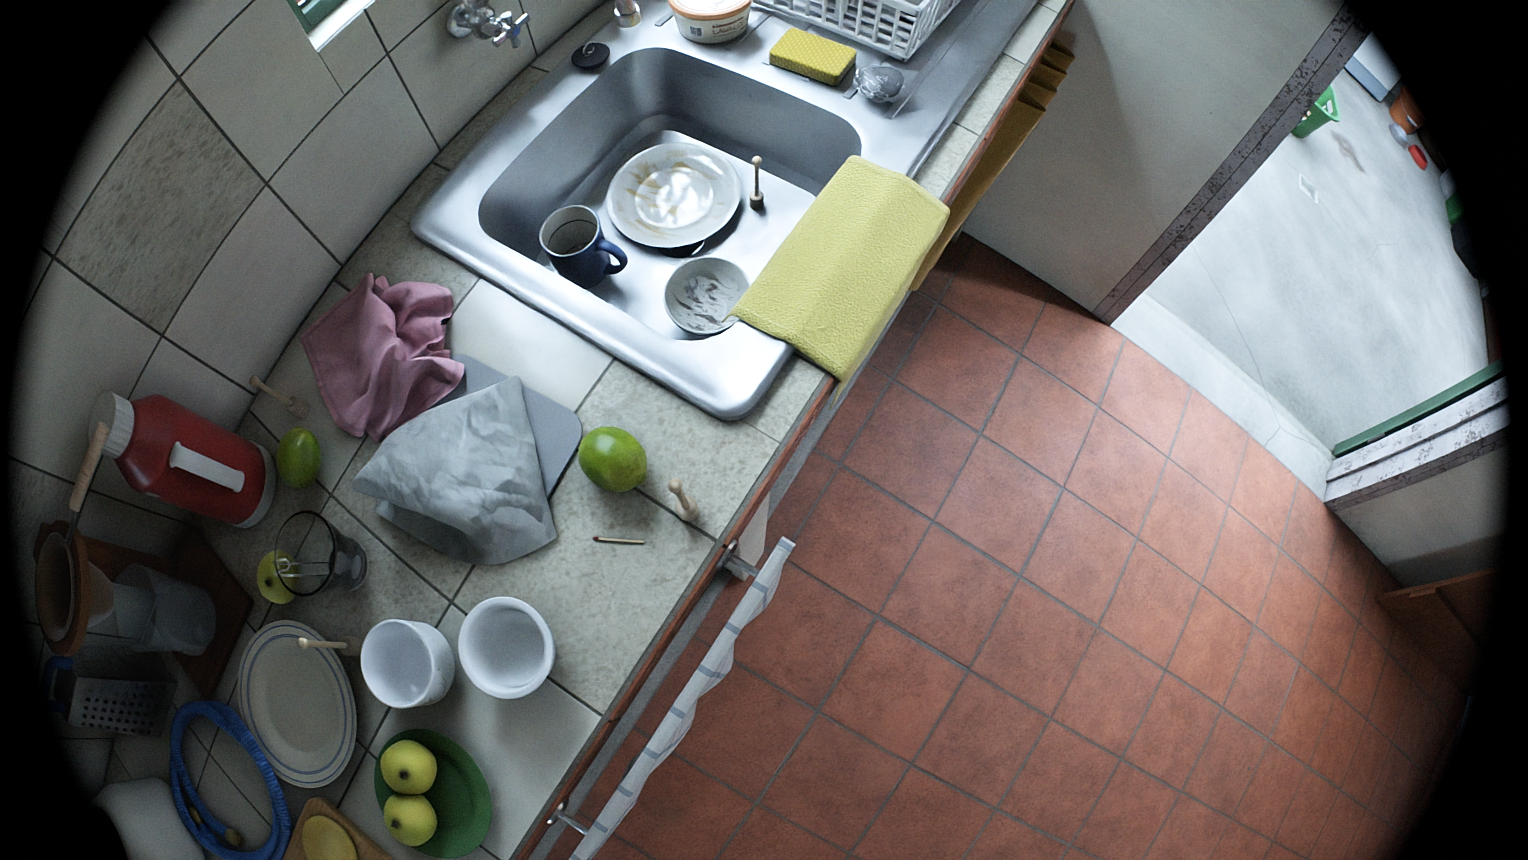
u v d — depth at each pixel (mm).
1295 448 1628
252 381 583
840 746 1452
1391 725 1393
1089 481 1600
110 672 483
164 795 527
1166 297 1735
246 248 565
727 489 670
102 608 417
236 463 588
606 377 698
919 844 1392
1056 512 1581
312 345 709
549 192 868
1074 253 1562
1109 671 1485
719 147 946
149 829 455
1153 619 1514
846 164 759
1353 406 1668
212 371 602
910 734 1458
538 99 790
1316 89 700
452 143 781
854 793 1425
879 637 1512
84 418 424
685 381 684
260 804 573
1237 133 927
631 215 912
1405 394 1689
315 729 596
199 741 586
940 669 1493
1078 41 1004
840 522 1574
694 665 1495
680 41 816
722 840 1396
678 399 692
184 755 578
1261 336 1716
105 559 485
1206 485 1599
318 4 486
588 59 790
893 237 729
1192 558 1551
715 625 1517
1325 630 1490
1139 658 1491
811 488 1593
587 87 800
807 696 1480
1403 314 1781
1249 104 850
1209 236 1801
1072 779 1421
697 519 663
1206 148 1015
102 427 384
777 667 1496
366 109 613
